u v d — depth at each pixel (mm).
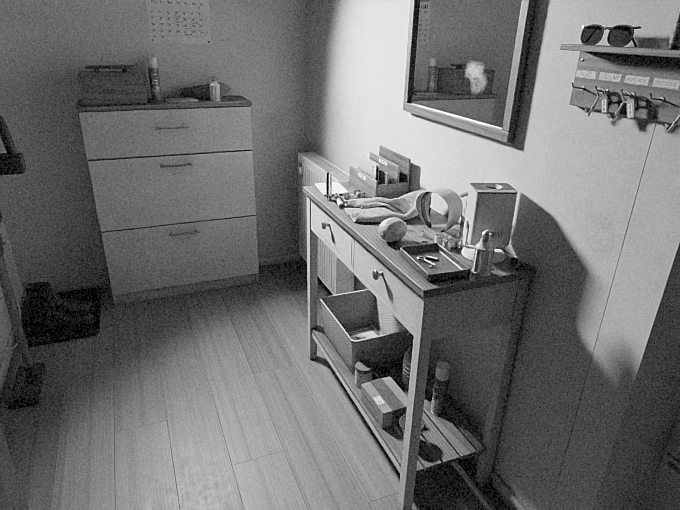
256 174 3033
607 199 1163
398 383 1967
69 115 2547
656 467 1383
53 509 1623
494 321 1440
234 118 2612
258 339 2521
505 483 1681
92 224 2793
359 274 1688
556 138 1276
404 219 1705
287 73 2870
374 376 2002
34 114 2489
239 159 2705
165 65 2621
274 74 2845
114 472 1761
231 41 2695
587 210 1219
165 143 2533
